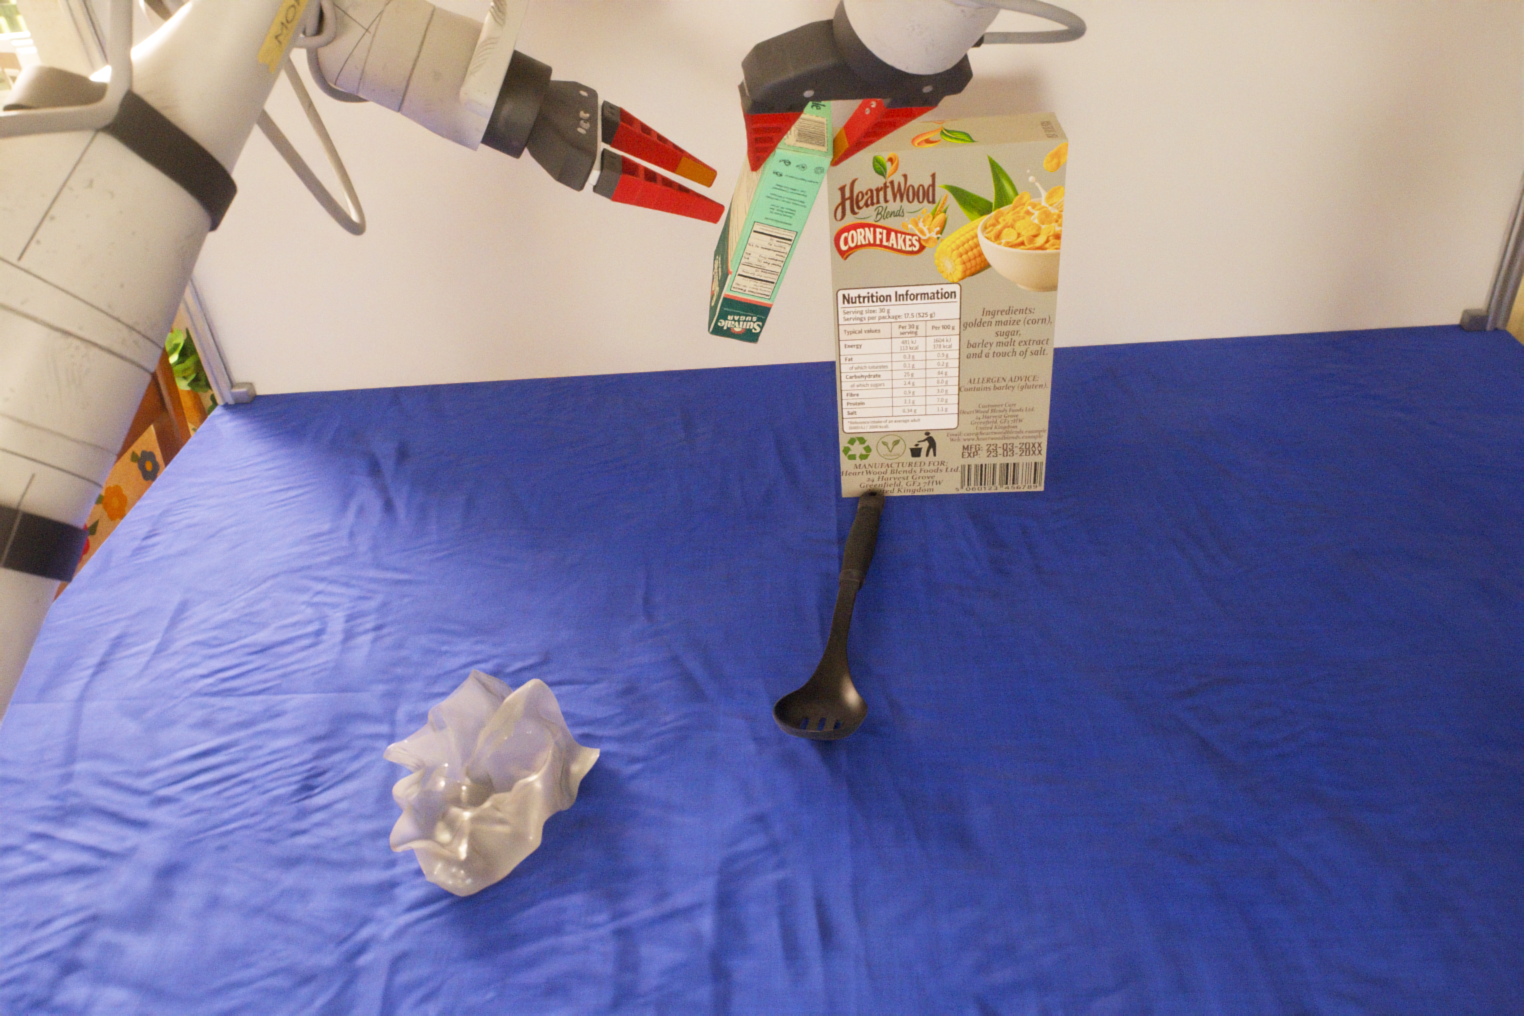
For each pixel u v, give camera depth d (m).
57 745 0.882
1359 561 0.920
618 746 0.827
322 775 0.830
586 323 1.268
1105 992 0.640
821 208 1.181
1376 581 0.899
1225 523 0.976
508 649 0.926
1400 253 1.180
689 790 0.788
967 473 1.034
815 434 1.155
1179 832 0.723
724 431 1.176
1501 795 0.724
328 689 0.906
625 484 1.111
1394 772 0.746
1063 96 1.107
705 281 1.233
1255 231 1.174
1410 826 0.711
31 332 0.347
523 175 1.176
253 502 1.146
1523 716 0.775
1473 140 1.113
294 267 1.246
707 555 1.005
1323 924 0.662
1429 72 1.080
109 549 1.099
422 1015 0.666
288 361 1.312
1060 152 0.866
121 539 1.112
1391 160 1.127
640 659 0.902
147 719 0.897
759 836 0.750
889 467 1.036
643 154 0.806
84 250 0.355
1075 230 1.182
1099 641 0.872
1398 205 1.152
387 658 0.931
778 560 0.990
